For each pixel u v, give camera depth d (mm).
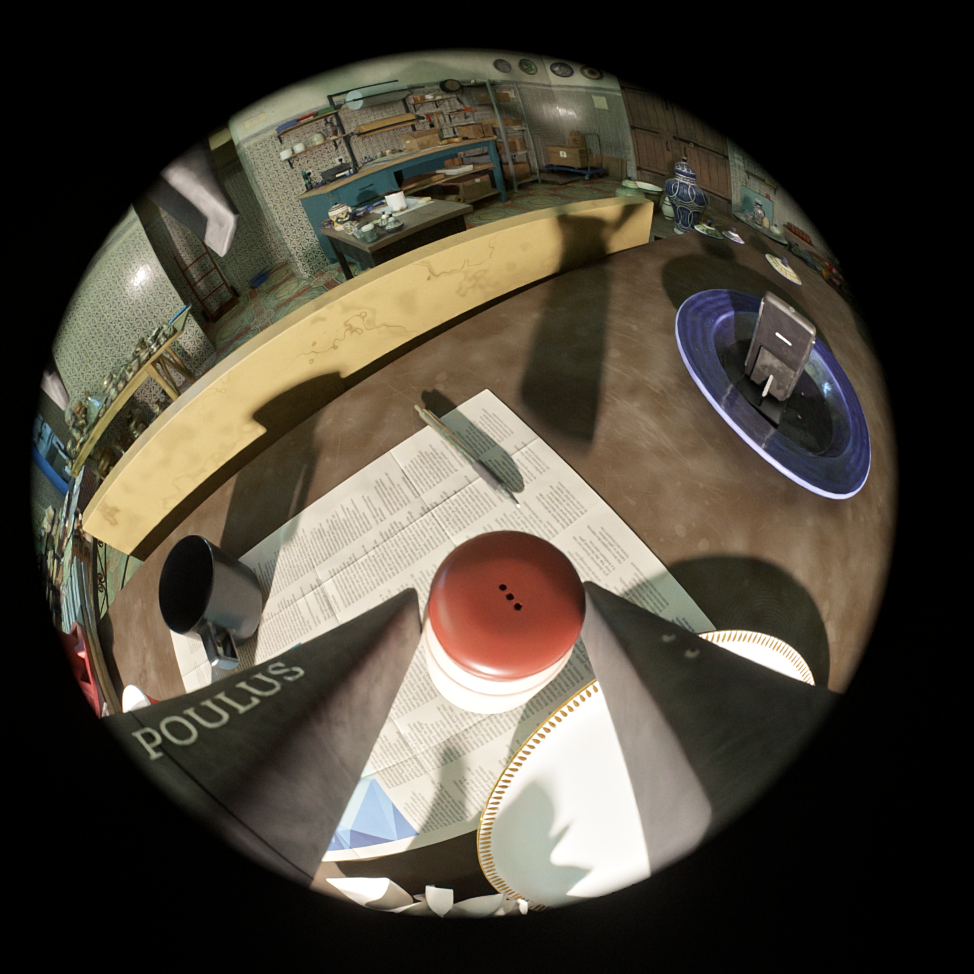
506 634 78
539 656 75
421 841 154
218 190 59
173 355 2083
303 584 276
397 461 319
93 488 935
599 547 246
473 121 2578
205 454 383
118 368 1900
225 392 340
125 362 1940
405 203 1379
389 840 155
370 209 1581
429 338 447
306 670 53
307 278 2929
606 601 82
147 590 308
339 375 419
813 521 204
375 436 340
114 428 2129
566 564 88
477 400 336
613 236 425
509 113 2682
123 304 1598
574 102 2560
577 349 348
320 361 387
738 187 2092
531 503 274
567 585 84
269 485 340
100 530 320
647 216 407
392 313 387
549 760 173
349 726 50
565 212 366
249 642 257
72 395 1490
